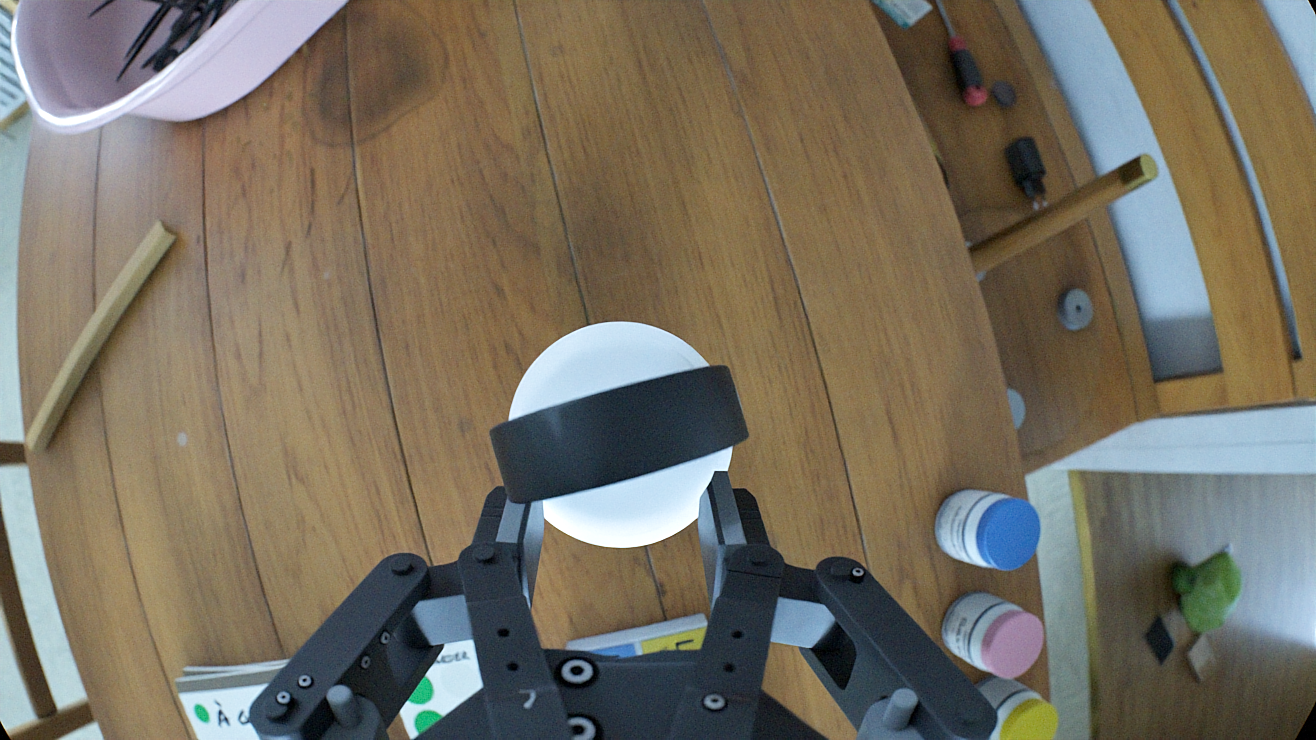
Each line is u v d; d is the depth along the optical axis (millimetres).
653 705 104
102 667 356
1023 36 778
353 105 418
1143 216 728
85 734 982
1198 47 517
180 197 404
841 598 129
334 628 113
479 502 392
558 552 391
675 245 416
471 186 414
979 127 753
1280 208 435
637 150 422
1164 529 1172
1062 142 759
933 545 402
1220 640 1146
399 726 371
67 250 394
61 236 395
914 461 407
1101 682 1125
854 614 124
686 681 109
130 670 359
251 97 416
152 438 383
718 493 170
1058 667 1127
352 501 388
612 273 412
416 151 416
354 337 400
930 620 396
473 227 411
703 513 179
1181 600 1119
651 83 428
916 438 409
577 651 117
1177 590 1101
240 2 289
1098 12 622
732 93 430
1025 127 758
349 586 381
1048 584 1147
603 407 118
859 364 413
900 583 398
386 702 116
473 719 98
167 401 387
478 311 405
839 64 437
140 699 356
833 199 424
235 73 366
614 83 427
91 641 358
